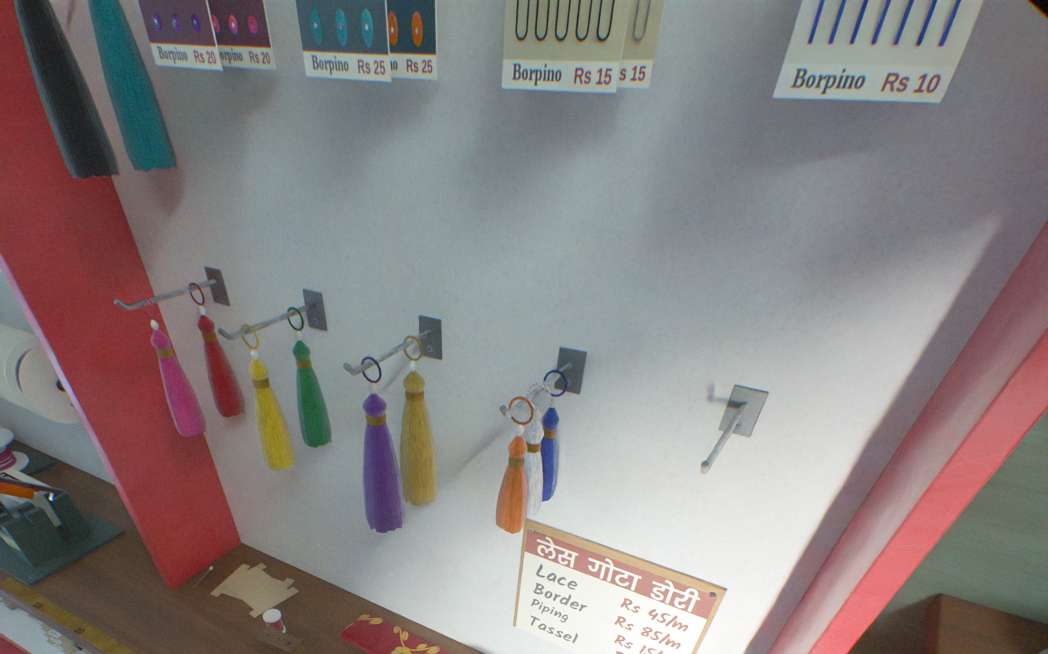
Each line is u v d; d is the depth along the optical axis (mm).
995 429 242
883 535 306
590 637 642
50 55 426
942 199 304
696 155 342
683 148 343
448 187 426
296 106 450
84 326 625
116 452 707
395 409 589
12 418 1117
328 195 481
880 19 227
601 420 477
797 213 335
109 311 640
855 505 415
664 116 339
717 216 354
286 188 497
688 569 524
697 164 344
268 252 549
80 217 586
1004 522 376
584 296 423
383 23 317
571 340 449
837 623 333
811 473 417
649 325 412
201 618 823
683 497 482
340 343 572
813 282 350
